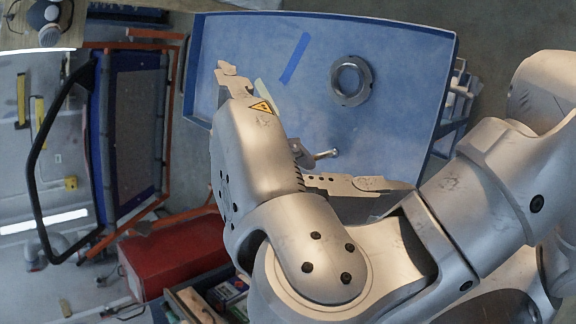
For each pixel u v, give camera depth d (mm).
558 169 72
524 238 87
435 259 99
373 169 492
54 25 586
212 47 753
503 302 190
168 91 2844
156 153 1773
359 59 464
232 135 152
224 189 162
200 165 2581
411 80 422
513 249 89
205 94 801
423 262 109
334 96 510
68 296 1726
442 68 384
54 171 2568
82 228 2576
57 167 2588
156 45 1448
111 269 2200
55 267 1942
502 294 194
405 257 112
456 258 94
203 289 1761
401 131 447
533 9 771
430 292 99
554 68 89
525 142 82
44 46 609
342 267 101
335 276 98
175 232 1979
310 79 554
